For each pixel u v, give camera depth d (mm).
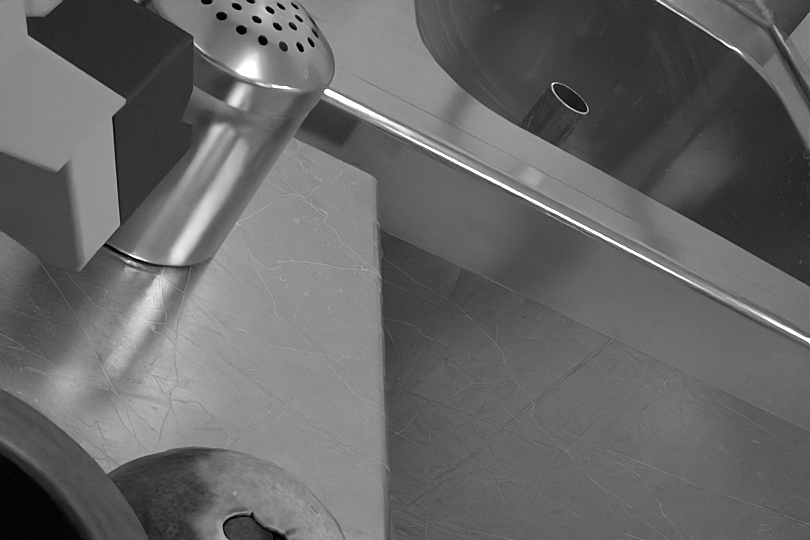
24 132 72
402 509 801
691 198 1126
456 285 682
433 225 627
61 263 95
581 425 757
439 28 1069
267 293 455
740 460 787
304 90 395
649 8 1067
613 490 799
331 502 396
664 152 1150
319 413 424
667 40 1087
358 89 592
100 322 395
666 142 1146
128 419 372
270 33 390
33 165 85
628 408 750
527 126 985
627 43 1087
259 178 424
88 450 354
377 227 531
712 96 1116
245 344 428
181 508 263
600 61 1097
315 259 487
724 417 759
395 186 611
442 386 731
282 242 483
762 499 815
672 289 661
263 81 384
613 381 734
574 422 755
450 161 604
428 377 725
